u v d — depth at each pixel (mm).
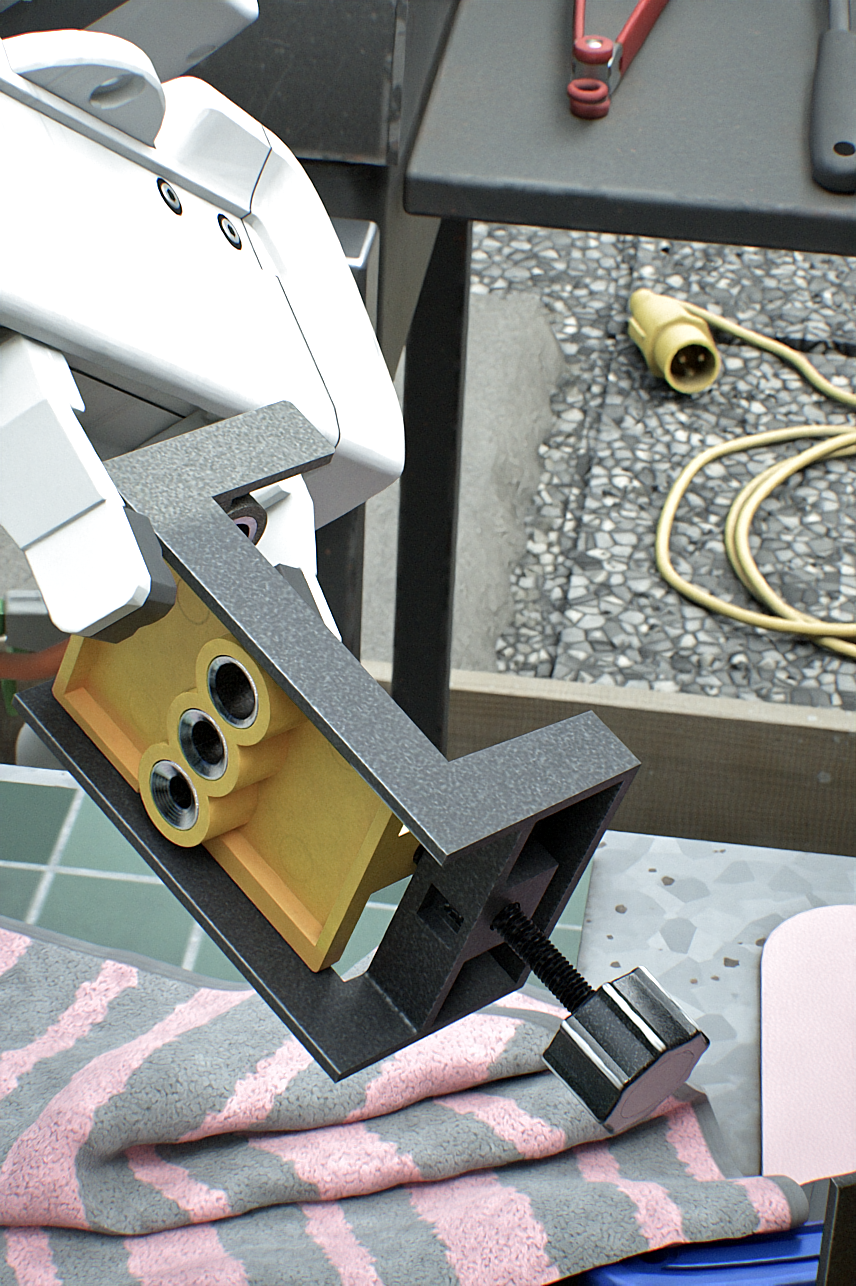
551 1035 816
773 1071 843
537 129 1424
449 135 1416
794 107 1451
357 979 642
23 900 886
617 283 2938
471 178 1387
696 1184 772
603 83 1427
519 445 2656
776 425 2723
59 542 608
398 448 729
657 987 608
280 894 643
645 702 2278
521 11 1523
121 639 616
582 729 617
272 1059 804
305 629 613
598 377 2798
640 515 2606
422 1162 794
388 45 1343
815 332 2849
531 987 860
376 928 882
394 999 640
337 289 736
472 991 649
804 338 2843
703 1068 848
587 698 2279
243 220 723
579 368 2820
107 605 603
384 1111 803
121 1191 787
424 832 589
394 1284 746
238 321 681
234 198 716
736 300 2897
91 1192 781
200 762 634
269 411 649
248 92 1356
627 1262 756
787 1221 759
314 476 711
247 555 621
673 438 2697
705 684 2421
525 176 1388
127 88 669
